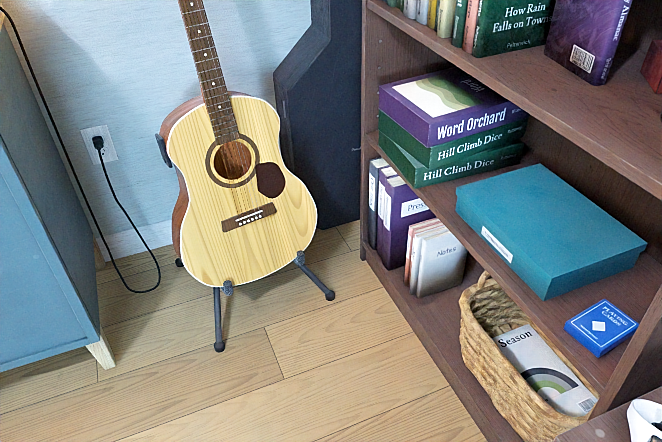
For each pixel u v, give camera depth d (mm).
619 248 881
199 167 1198
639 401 572
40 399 1271
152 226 1645
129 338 1409
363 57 1203
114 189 1527
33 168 1062
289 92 1380
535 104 722
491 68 819
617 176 973
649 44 843
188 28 1078
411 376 1292
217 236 1279
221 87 1152
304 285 1543
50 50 1250
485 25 819
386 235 1392
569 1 775
